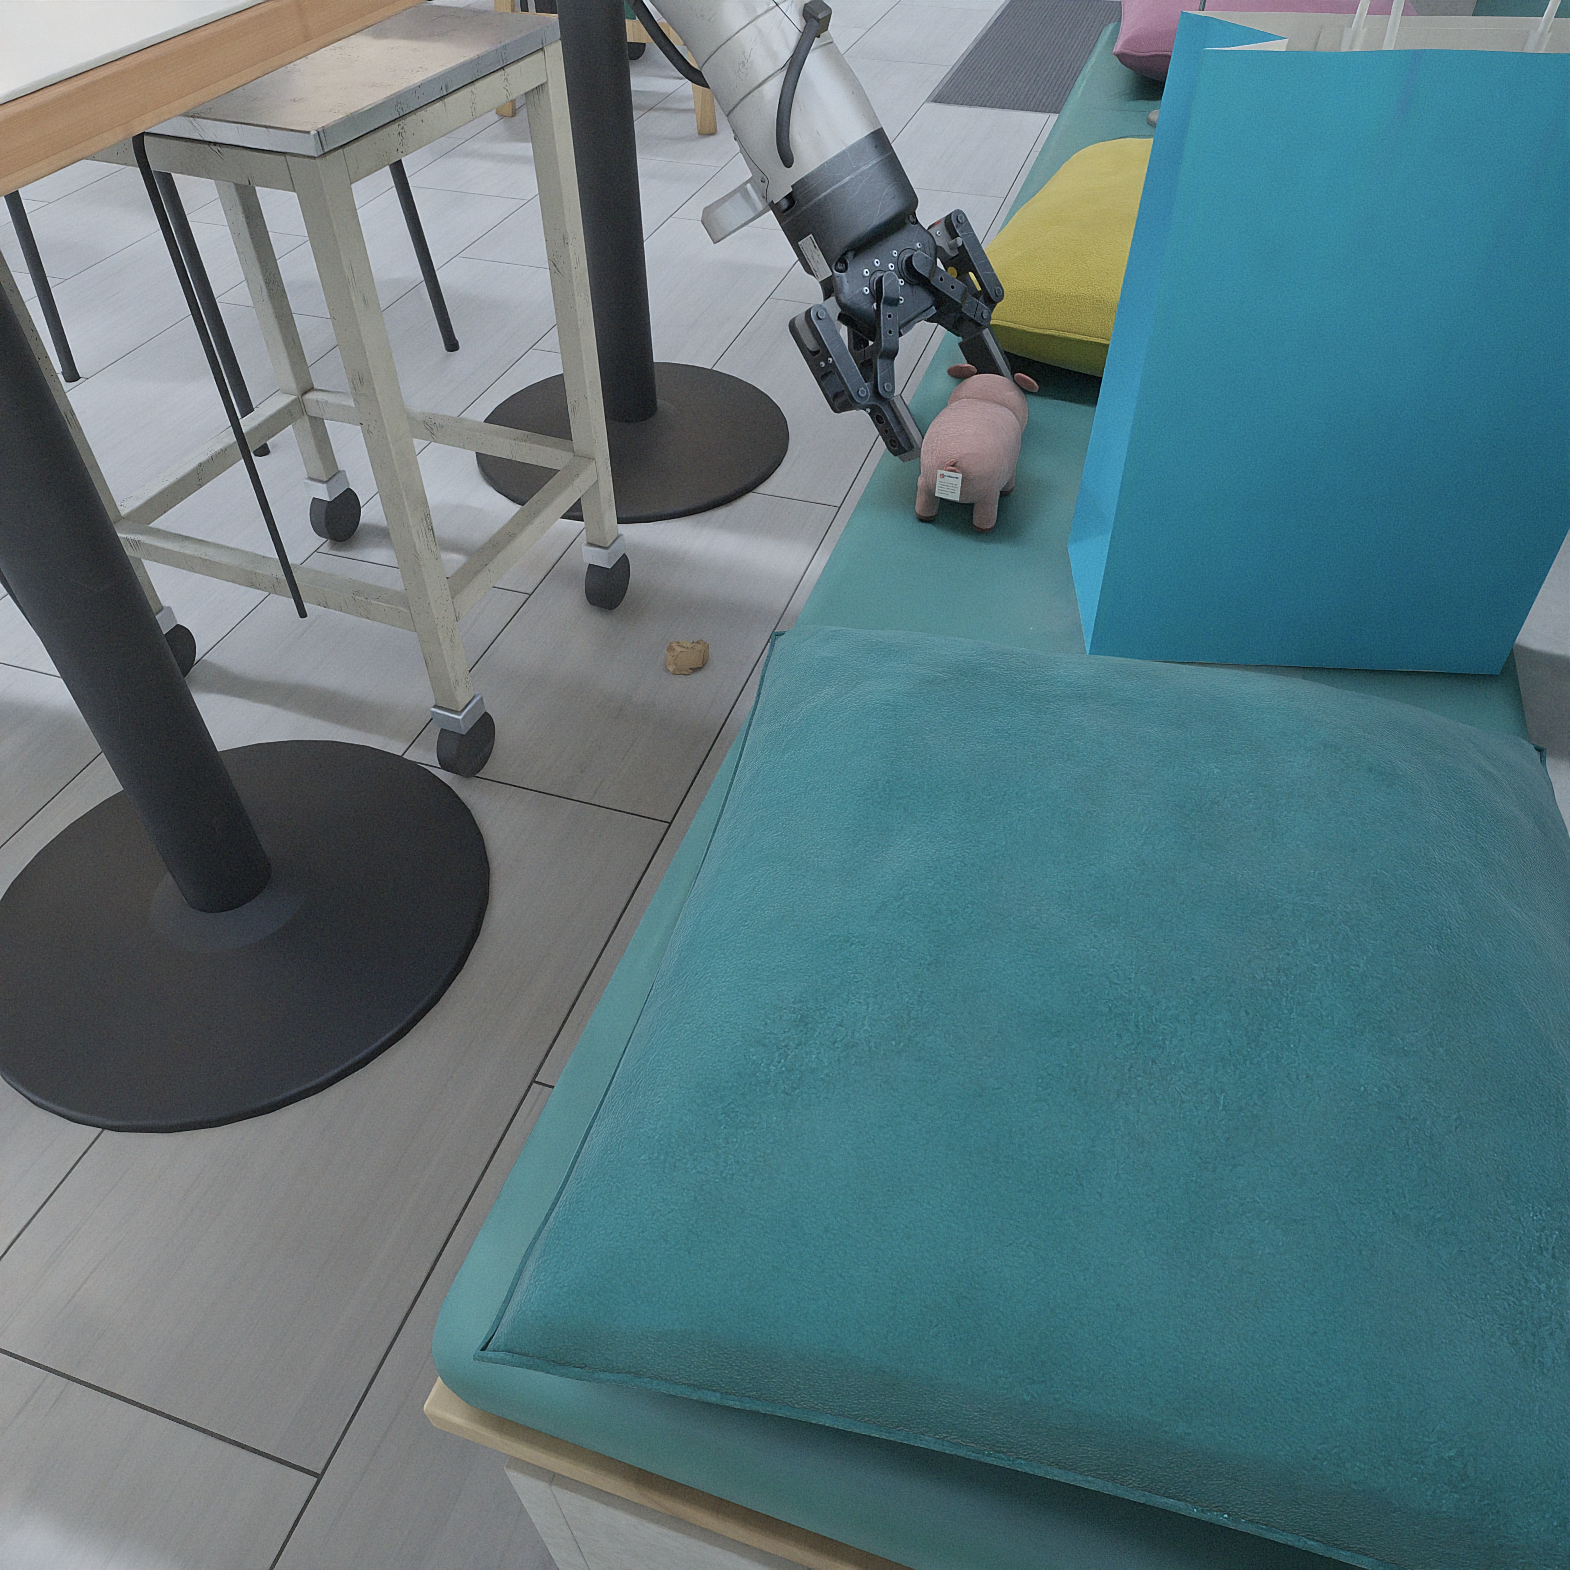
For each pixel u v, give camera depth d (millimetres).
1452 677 612
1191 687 452
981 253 720
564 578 1474
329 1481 766
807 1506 358
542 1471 416
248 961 1025
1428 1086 327
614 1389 371
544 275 2137
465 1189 907
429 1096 964
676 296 2072
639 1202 329
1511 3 1258
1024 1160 315
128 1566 733
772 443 1681
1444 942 359
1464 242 491
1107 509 636
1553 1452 280
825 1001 349
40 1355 822
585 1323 322
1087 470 654
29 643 1384
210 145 834
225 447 1304
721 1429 363
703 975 371
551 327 1985
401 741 1264
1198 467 557
